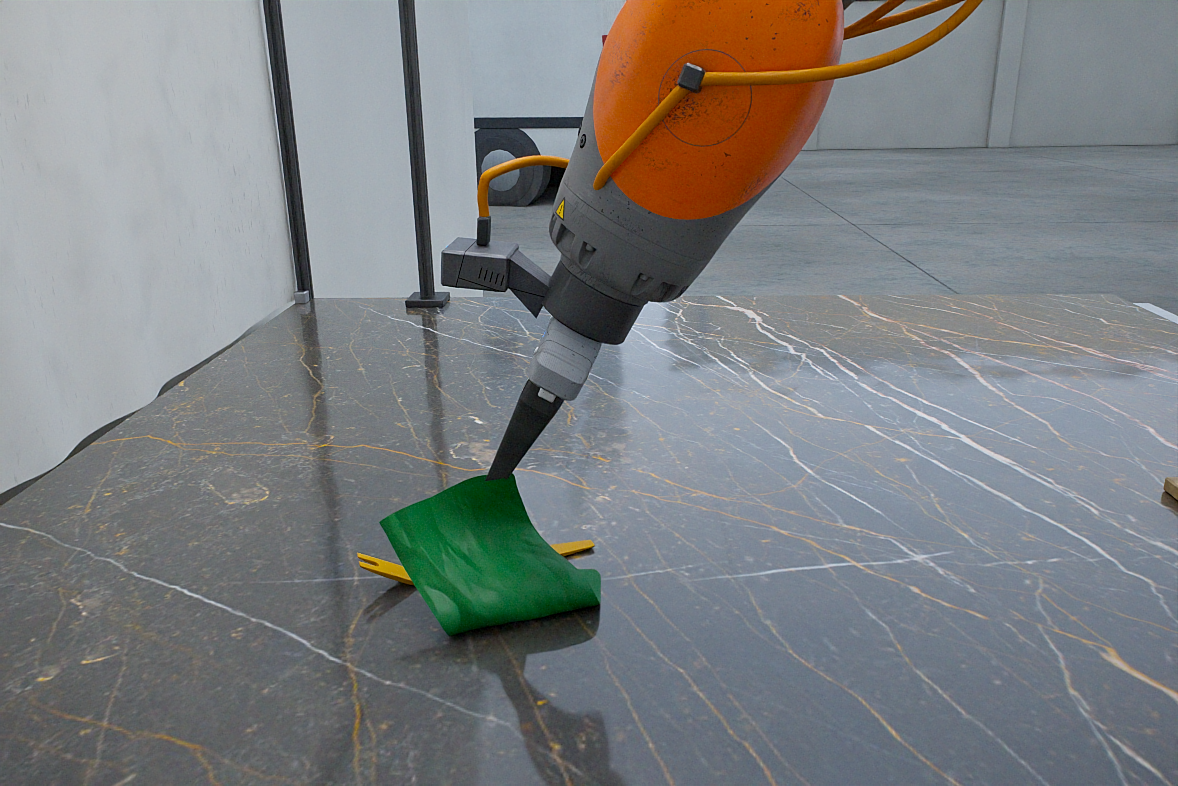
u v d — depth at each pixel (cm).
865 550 69.0
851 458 85.3
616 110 49.8
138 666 56.9
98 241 94.3
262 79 136.7
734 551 69.2
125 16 99.5
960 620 60.1
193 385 109.2
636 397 102.4
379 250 227.4
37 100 85.4
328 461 86.8
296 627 60.6
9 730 51.5
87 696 54.2
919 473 81.9
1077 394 100.8
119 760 49.0
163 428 95.9
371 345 124.2
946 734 49.8
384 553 69.9
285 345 124.9
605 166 50.1
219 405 102.3
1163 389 101.9
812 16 46.2
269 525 74.6
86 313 93.3
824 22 46.5
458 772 47.8
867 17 56.8
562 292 56.2
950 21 46.0
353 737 50.4
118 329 97.9
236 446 90.8
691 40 46.6
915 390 103.0
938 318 132.3
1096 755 48.1
